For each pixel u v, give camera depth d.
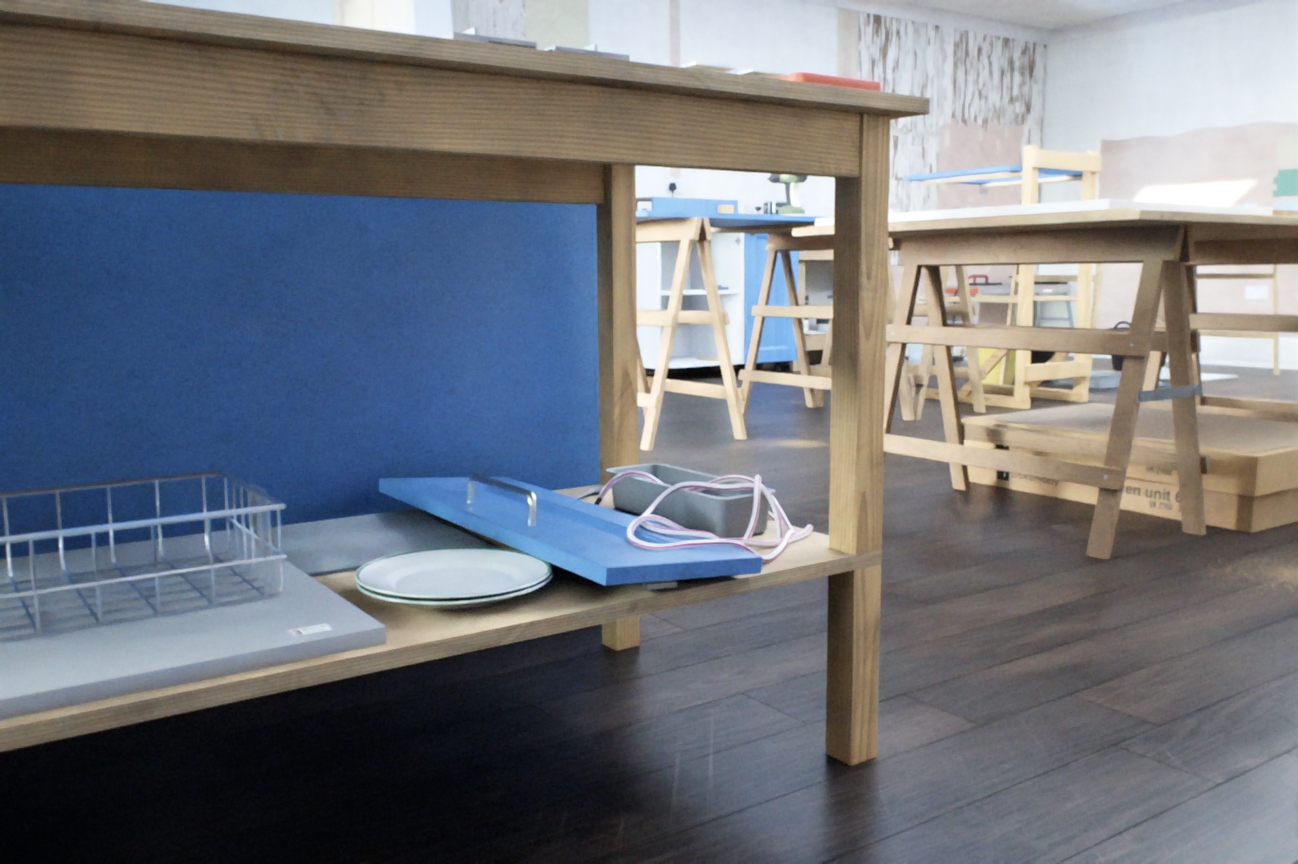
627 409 1.725
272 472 1.558
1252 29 7.273
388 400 1.643
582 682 1.629
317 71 0.901
